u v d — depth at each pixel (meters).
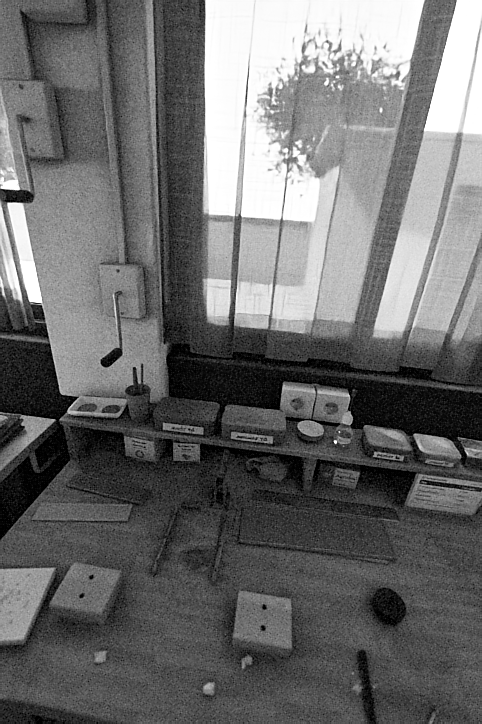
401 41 0.531
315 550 0.665
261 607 0.535
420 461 0.739
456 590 0.617
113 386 0.873
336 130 0.569
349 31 0.517
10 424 0.818
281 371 0.837
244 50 0.538
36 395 0.981
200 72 0.566
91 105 0.610
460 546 0.702
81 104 0.611
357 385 0.828
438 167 0.572
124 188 0.663
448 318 0.712
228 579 0.606
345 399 0.815
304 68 0.540
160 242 0.704
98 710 0.439
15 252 0.751
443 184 0.583
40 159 0.659
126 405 0.840
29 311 0.813
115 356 0.713
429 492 0.746
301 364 0.873
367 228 0.654
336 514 0.749
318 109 0.559
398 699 0.471
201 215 0.649
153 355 0.818
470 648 0.533
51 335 0.829
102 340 0.818
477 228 0.633
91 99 0.606
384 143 0.592
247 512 0.737
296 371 0.835
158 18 0.545
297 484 0.830
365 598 0.592
